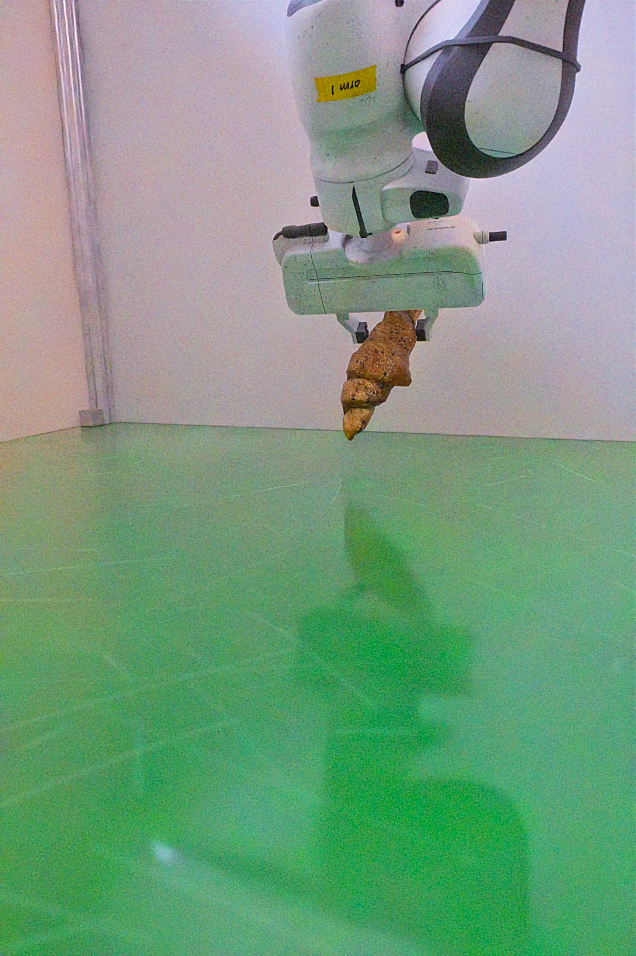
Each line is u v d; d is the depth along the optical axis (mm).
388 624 338
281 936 165
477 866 185
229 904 175
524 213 825
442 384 911
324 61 470
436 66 431
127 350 1101
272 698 272
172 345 1065
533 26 401
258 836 198
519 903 173
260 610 358
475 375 891
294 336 980
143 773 228
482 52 408
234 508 566
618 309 808
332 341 959
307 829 201
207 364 1047
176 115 975
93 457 817
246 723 256
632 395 823
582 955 158
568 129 787
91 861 190
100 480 688
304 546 462
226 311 1014
